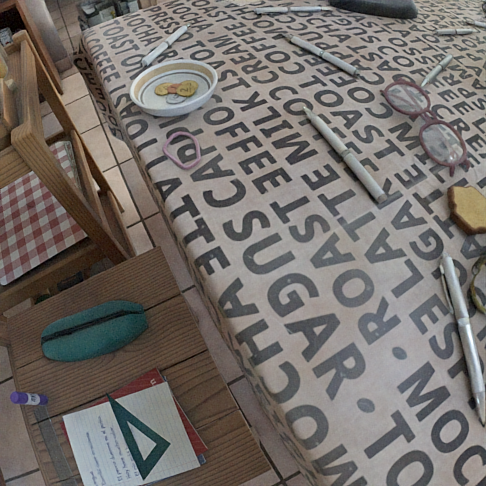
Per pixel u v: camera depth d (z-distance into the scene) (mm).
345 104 334
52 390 497
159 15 473
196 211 270
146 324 549
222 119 327
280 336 219
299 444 190
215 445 456
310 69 369
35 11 1378
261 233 260
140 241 1151
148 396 481
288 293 235
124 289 588
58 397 492
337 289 236
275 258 249
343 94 343
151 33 439
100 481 411
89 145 1409
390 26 438
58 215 681
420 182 280
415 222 260
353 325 222
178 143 311
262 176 288
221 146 307
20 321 560
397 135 310
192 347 534
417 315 222
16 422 843
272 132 314
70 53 1905
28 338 544
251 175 289
